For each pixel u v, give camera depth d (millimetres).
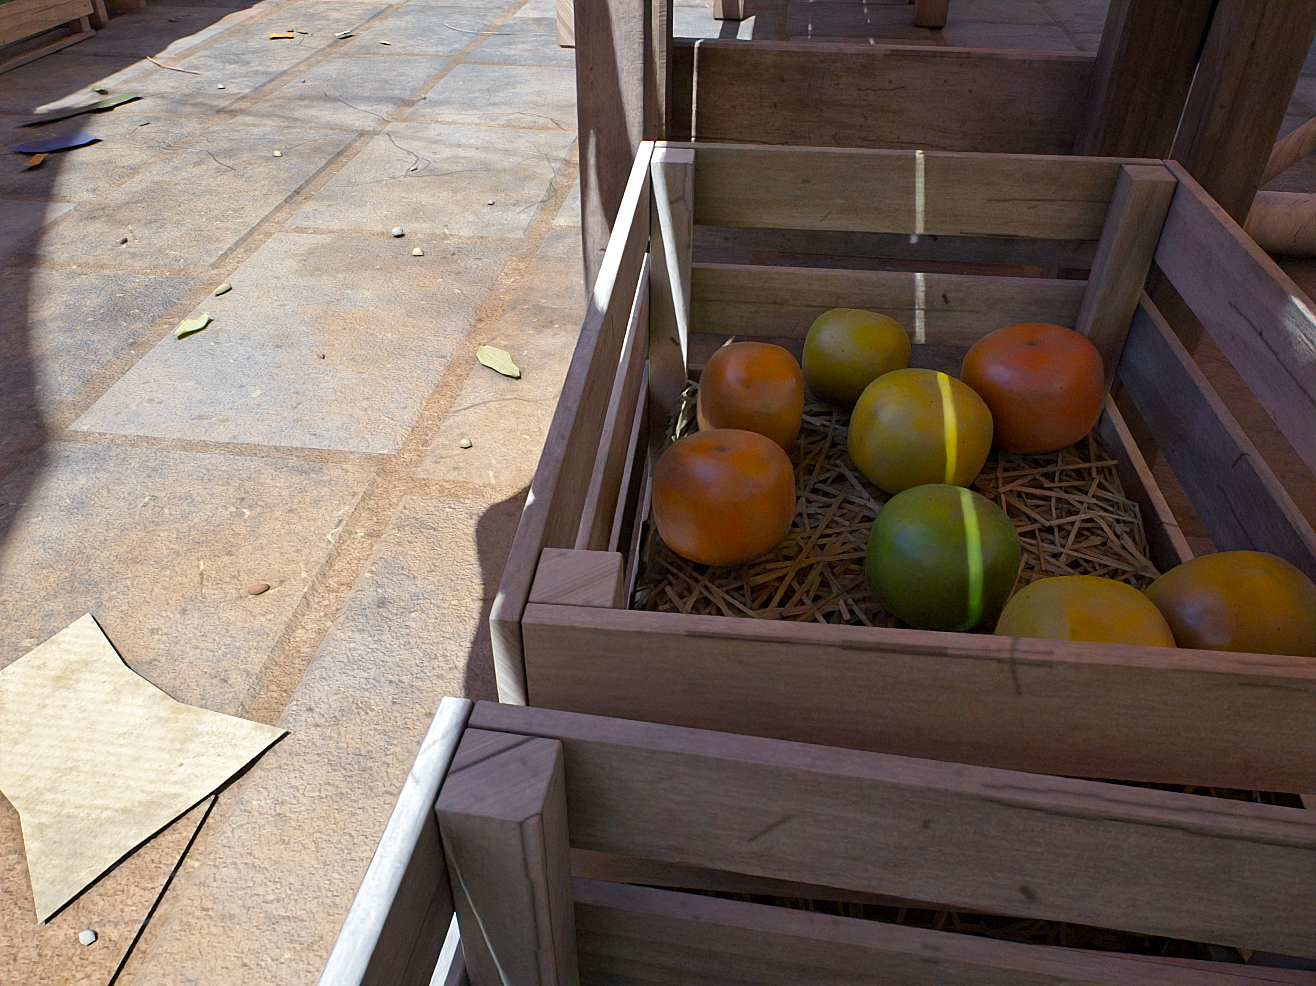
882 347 594
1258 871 247
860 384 601
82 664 613
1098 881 259
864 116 861
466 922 272
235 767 552
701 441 499
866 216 650
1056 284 666
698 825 273
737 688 301
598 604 300
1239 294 514
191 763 554
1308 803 433
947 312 684
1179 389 576
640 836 280
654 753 258
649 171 619
